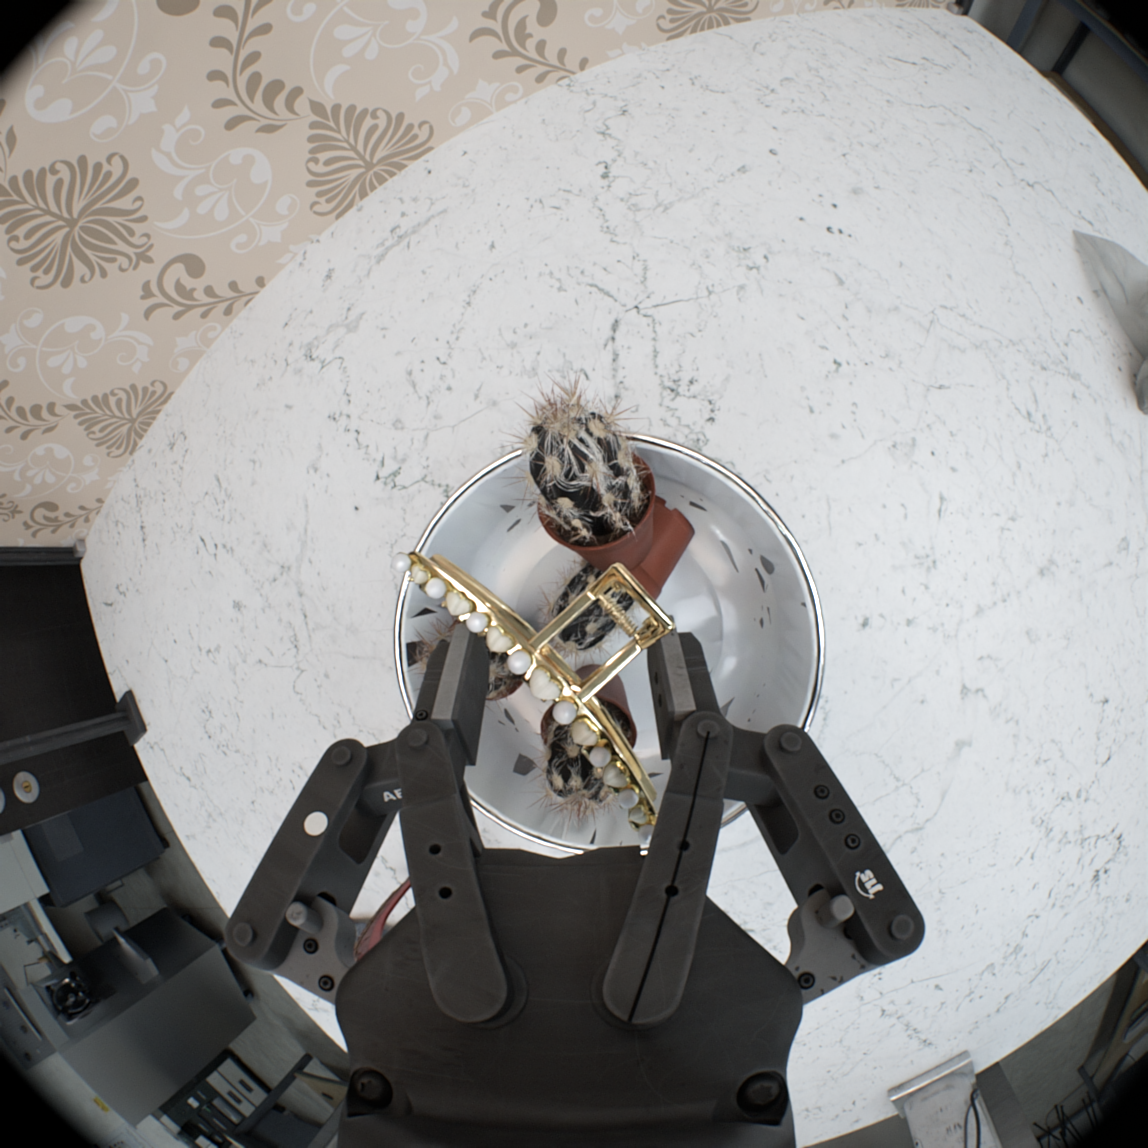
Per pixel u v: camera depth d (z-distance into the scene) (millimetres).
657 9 241
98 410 323
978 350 252
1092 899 214
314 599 351
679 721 109
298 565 354
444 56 234
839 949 62
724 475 209
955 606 263
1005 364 248
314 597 351
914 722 269
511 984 56
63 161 101
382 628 339
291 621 357
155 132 147
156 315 297
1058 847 233
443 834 77
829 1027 272
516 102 315
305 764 359
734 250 286
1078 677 237
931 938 258
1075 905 220
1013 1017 221
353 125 260
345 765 94
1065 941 217
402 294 334
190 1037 942
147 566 405
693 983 57
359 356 341
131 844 1339
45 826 938
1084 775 231
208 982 1230
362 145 285
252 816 379
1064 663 241
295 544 354
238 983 1546
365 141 283
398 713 338
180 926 1394
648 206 296
